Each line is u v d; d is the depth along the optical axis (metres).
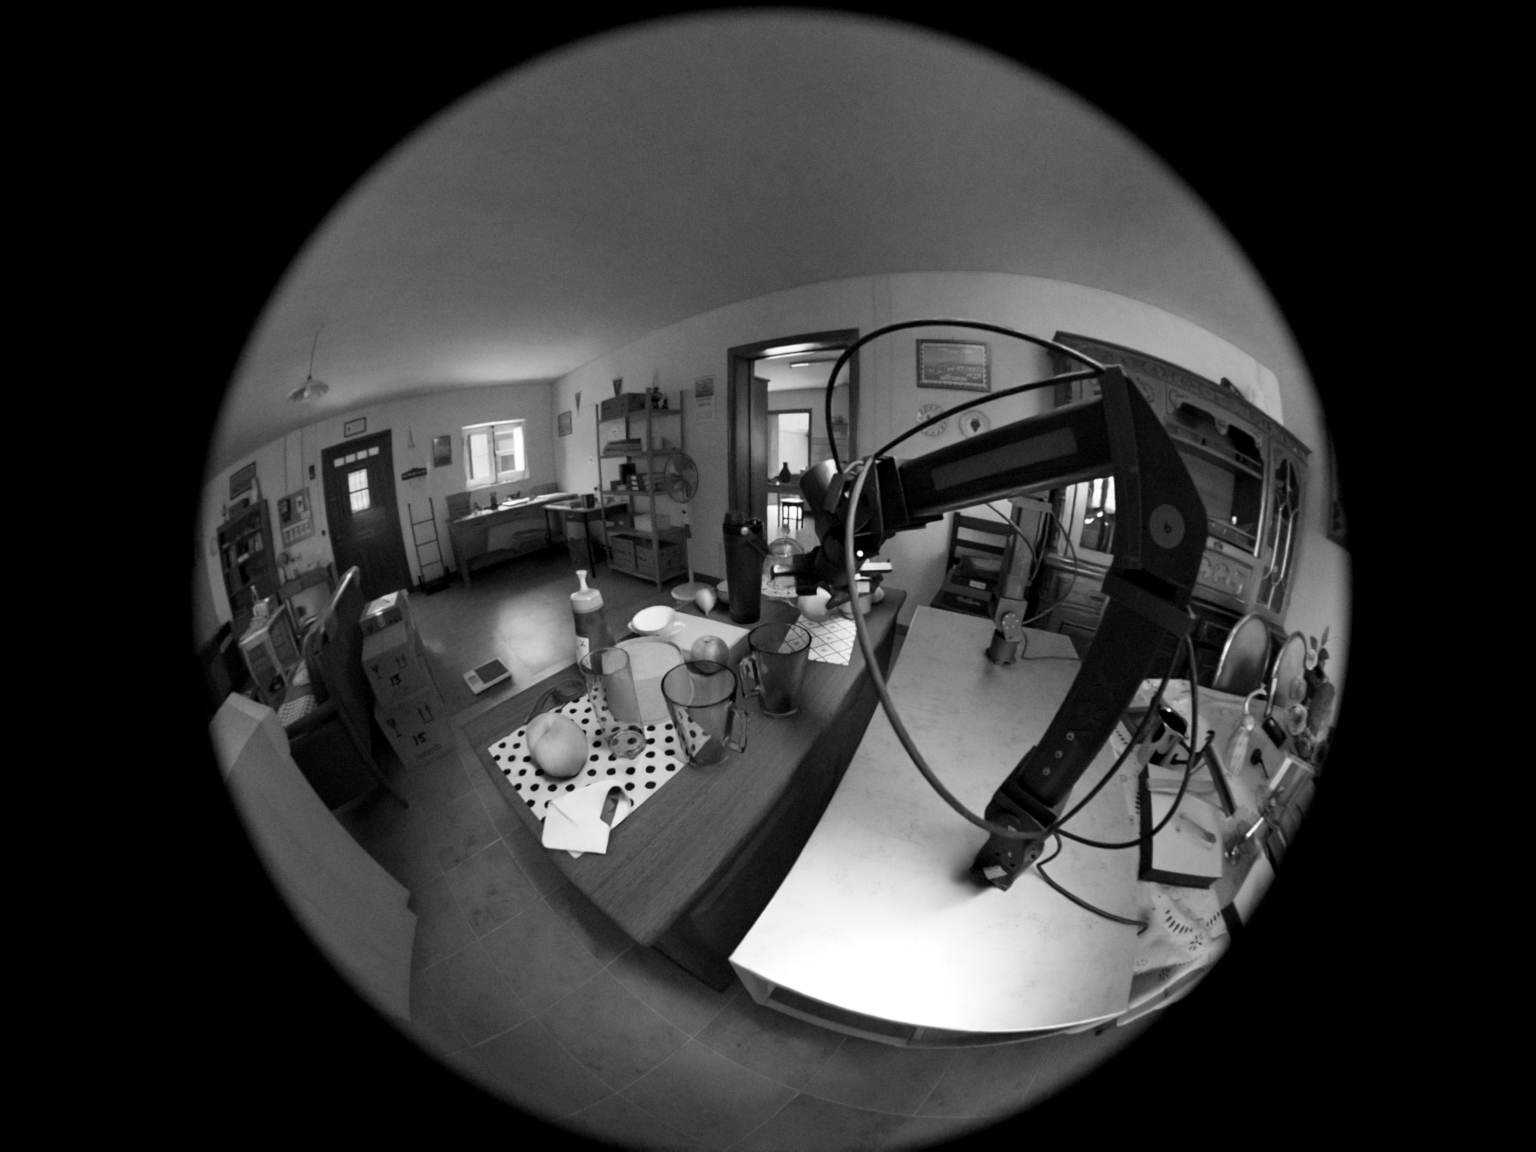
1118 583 0.147
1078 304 1.093
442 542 3.407
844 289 1.871
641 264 1.530
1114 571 0.150
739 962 0.196
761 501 3.538
